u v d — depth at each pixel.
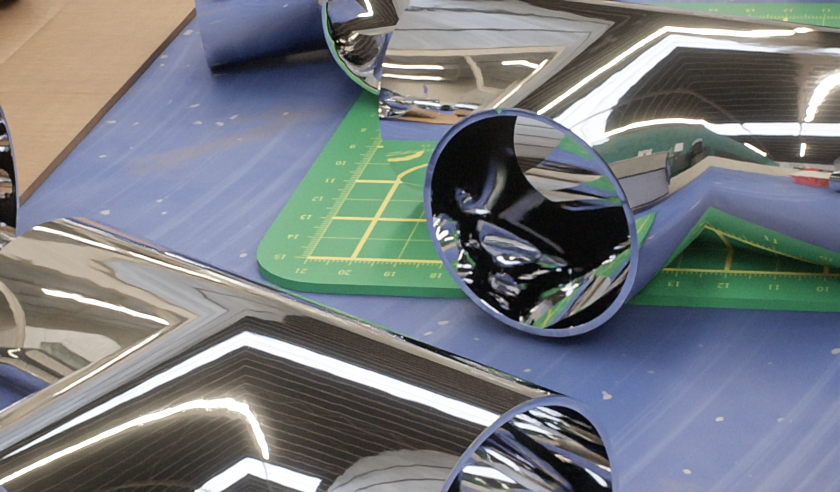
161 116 0.688
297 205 0.607
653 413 0.491
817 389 0.494
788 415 0.485
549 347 0.524
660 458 0.473
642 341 0.522
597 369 0.512
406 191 0.609
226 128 0.673
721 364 0.509
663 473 0.467
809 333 0.519
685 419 0.487
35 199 0.635
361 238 0.583
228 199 0.623
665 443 0.478
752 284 0.538
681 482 0.463
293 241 0.585
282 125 0.671
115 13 0.776
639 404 0.495
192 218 0.613
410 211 0.597
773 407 0.489
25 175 0.644
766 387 0.497
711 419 0.486
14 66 0.733
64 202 0.631
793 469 0.464
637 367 0.511
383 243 0.579
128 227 0.611
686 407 0.492
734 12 0.720
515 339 0.529
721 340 0.519
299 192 0.615
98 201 0.630
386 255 0.572
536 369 0.514
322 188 0.616
